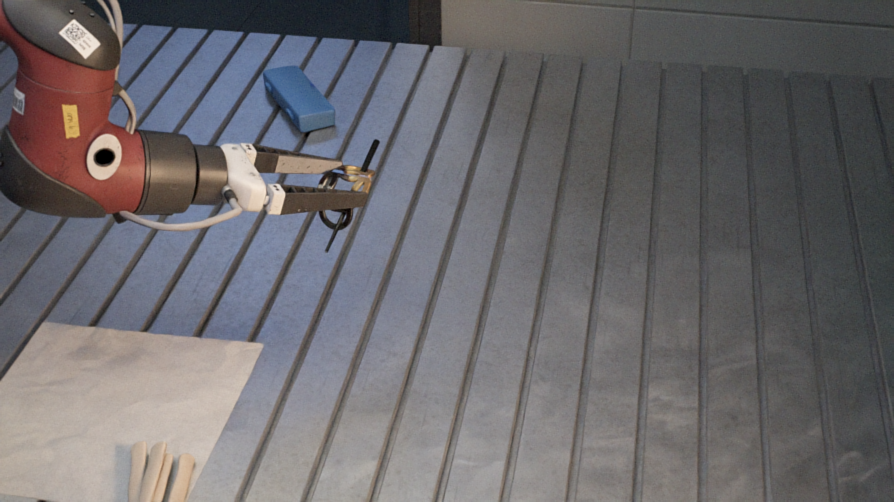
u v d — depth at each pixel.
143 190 1.150
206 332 1.331
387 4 3.783
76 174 1.105
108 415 1.223
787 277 1.405
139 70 1.857
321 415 1.222
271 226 1.499
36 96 1.064
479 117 1.720
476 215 1.516
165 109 1.746
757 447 1.180
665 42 2.092
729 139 1.665
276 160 1.289
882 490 1.133
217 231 1.491
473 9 2.128
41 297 1.385
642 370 1.292
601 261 1.454
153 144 1.156
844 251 1.447
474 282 1.402
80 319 1.351
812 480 1.144
